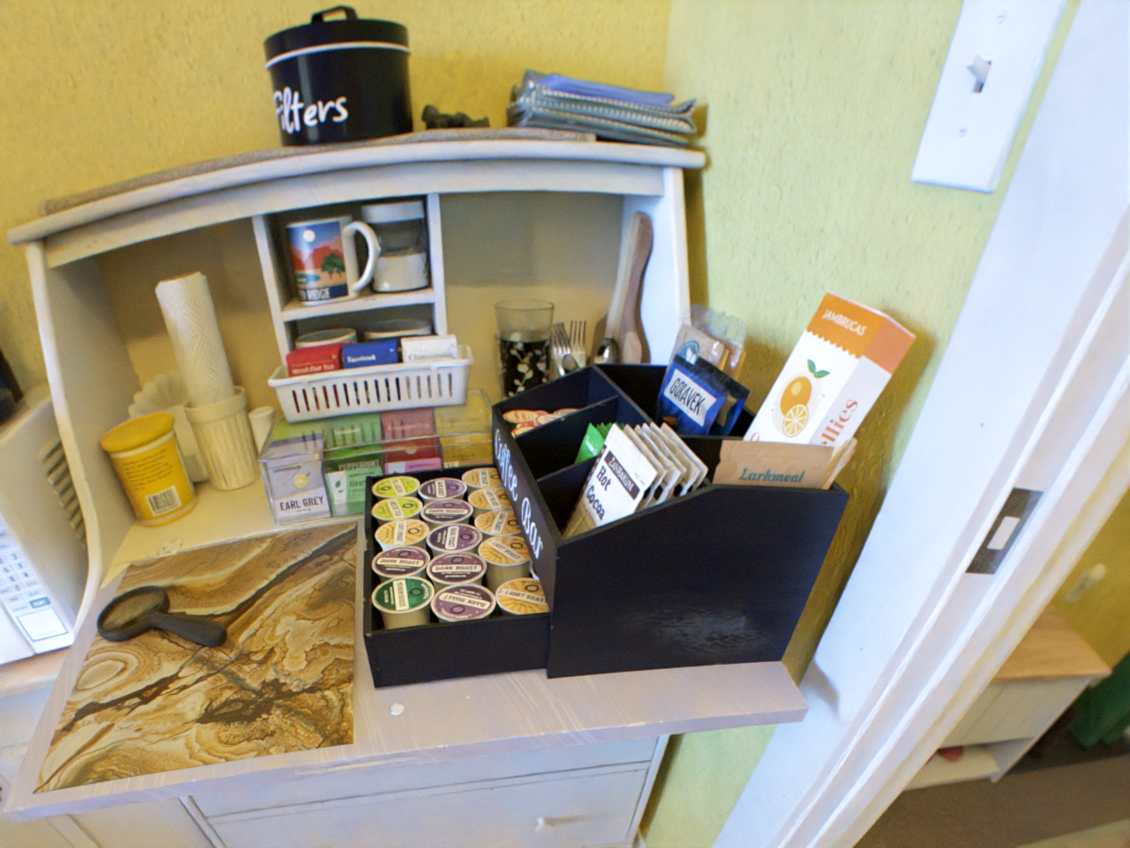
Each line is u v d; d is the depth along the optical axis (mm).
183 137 460
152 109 426
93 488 593
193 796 849
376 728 462
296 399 624
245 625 544
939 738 502
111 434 609
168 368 688
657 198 501
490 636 451
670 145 438
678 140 432
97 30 346
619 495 386
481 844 1077
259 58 407
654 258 554
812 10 253
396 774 877
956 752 1301
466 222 594
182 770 446
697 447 418
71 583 651
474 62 441
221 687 496
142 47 371
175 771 446
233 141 477
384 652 450
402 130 427
